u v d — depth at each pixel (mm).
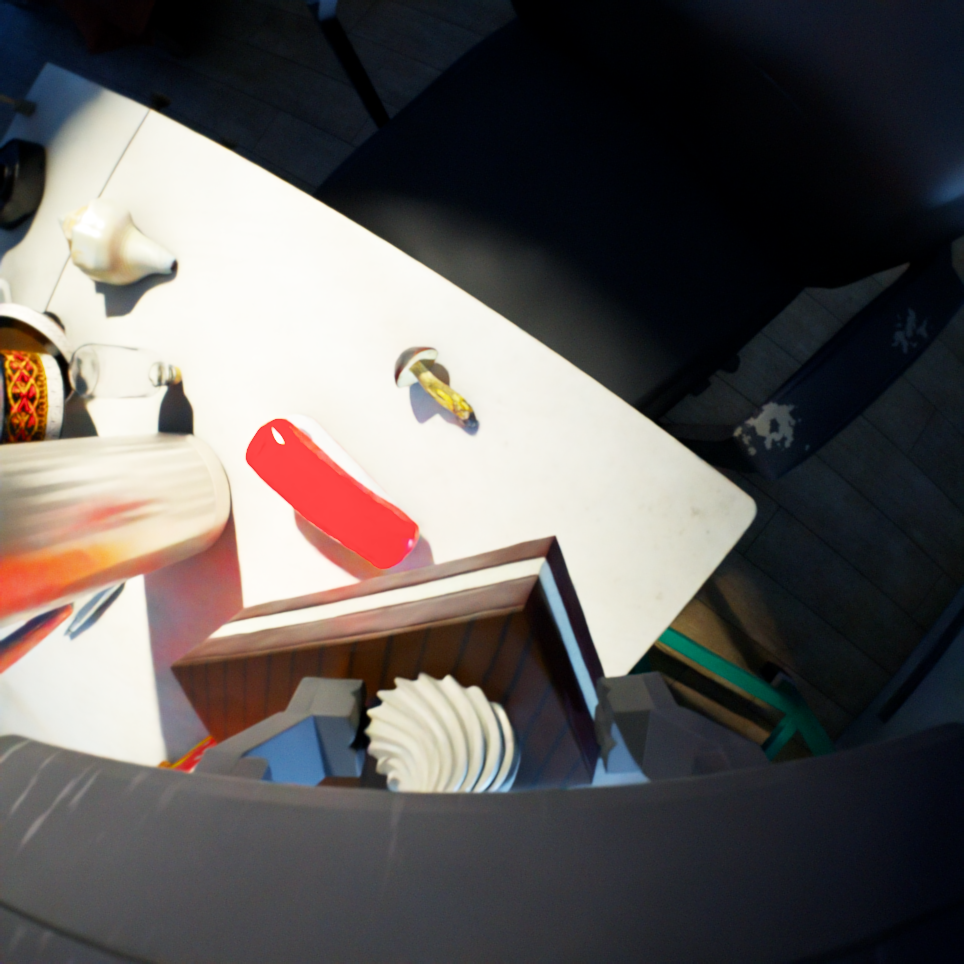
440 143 603
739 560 1064
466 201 606
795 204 405
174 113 1196
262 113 1150
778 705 879
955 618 935
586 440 373
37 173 428
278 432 349
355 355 396
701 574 367
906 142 275
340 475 357
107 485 303
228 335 414
